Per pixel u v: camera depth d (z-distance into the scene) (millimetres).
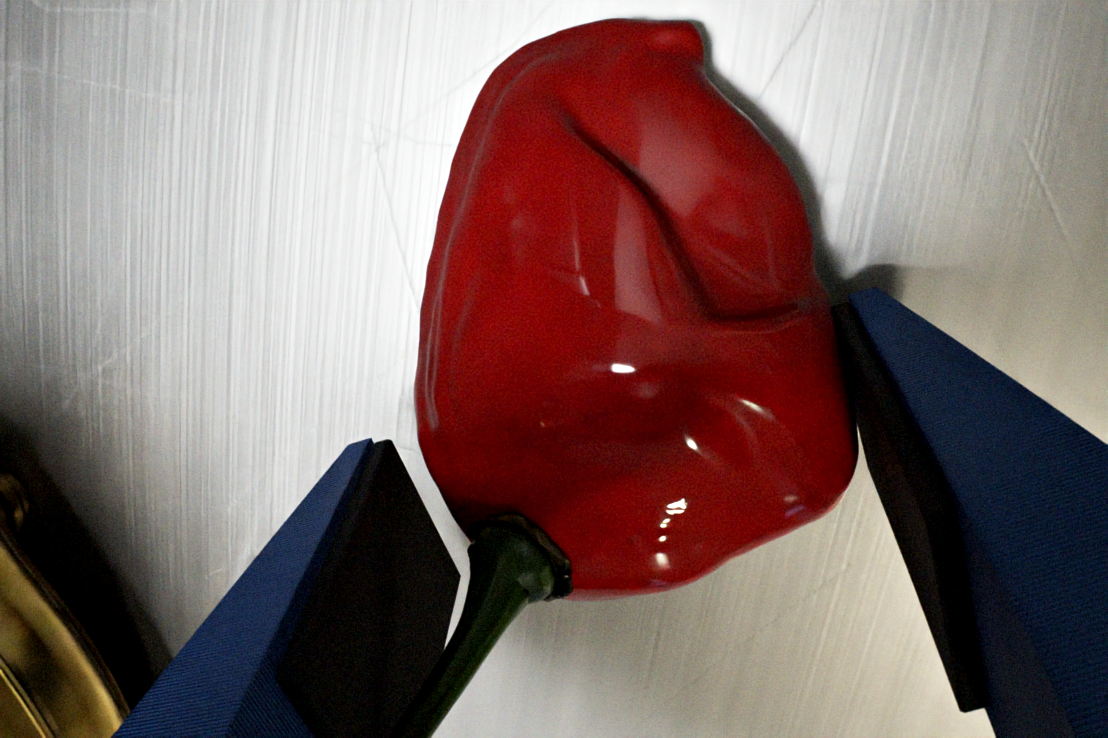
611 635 107
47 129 105
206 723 59
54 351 113
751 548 81
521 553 79
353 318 103
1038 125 84
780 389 73
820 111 88
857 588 100
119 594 122
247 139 100
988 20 82
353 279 102
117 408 113
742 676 106
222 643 68
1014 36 82
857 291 91
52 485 119
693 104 78
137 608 121
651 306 72
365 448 91
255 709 61
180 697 63
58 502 119
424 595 89
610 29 83
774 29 86
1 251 111
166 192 104
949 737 103
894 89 86
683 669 107
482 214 79
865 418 78
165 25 98
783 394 73
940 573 57
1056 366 89
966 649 59
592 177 75
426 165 97
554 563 80
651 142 78
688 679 107
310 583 73
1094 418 90
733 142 78
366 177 98
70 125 104
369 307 102
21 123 105
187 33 98
